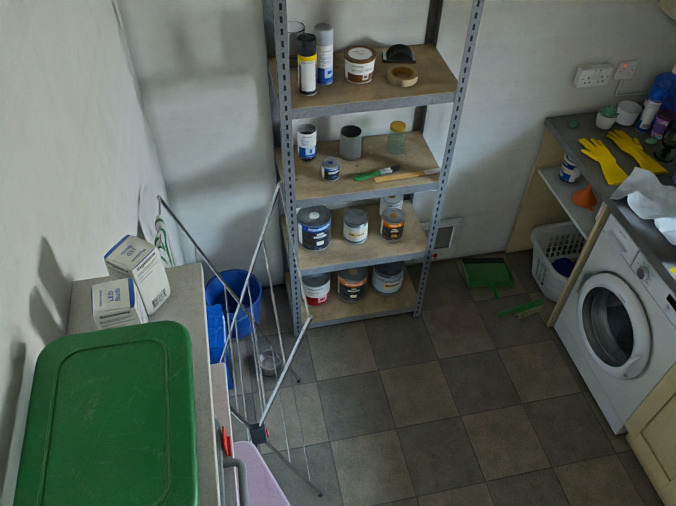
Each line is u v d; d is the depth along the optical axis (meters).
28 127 0.887
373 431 2.574
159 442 0.660
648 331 2.225
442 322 2.986
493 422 2.612
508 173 2.890
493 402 2.680
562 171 2.782
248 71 2.194
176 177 2.482
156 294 0.936
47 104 0.999
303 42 1.849
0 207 0.740
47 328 0.844
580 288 2.609
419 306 2.936
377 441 2.542
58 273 0.928
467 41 1.886
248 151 2.462
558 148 2.805
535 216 3.144
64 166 1.046
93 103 1.351
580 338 2.723
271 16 2.055
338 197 2.273
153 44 2.043
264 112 2.339
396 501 2.368
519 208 3.091
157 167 2.322
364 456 2.495
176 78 2.154
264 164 2.530
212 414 0.831
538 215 3.144
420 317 3.006
